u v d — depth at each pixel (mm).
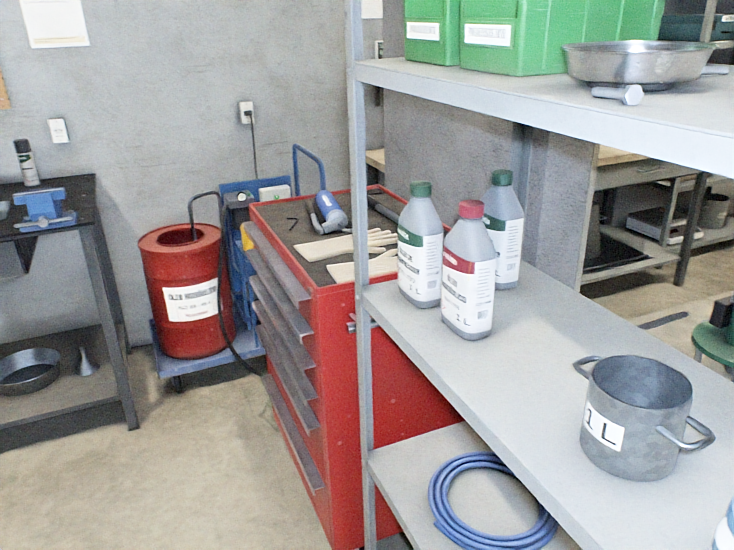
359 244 1139
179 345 2510
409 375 1473
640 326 1566
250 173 2806
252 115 2661
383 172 2907
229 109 2654
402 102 1983
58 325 2725
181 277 2370
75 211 2000
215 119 2647
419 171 1963
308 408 1551
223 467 2129
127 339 2816
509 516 1214
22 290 2603
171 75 2506
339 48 2744
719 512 659
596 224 3250
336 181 2999
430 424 1571
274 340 1695
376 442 1518
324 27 2681
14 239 1987
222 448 2221
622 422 678
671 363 927
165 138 2594
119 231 2670
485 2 827
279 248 1539
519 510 1227
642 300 3200
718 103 516
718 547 554
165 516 1930
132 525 1900
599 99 556
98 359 2487
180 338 2493
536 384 887
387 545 1801
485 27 767
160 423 2366
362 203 1139
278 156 2828
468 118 1627
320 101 2806
